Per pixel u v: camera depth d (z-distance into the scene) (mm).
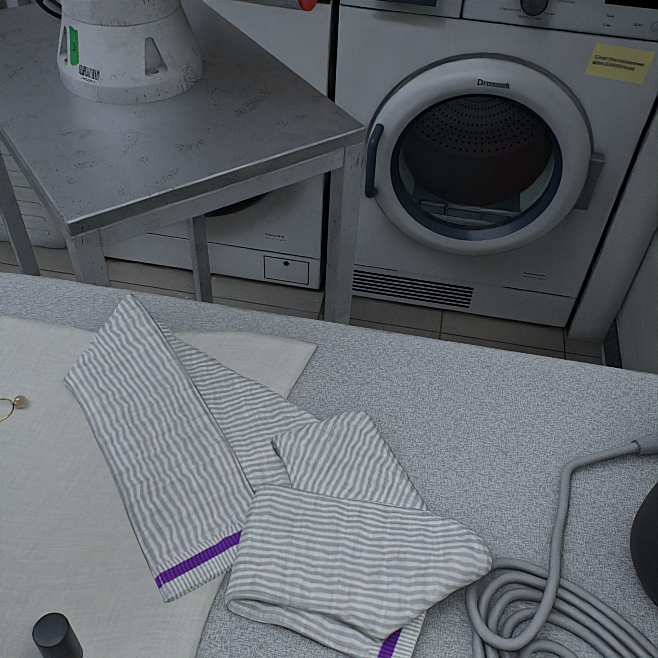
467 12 1278
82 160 652
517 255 1635
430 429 459
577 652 365
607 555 403
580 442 457
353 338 513
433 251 1670
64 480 421
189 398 455
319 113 729
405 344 511
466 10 1276
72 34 701
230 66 792
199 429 438
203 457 423
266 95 750
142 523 396
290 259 1768
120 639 359
